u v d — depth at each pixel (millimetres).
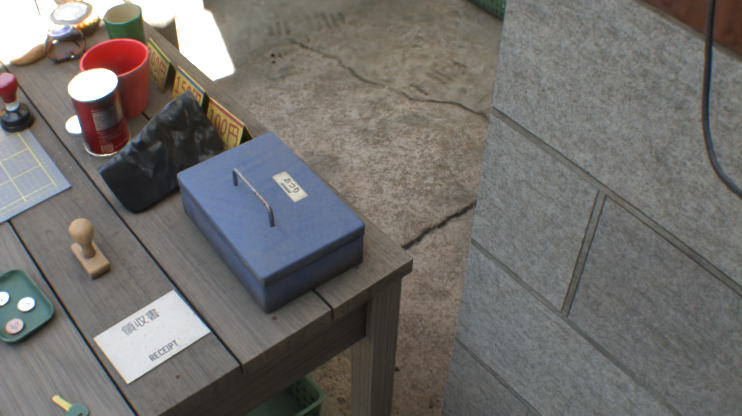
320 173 2223
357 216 1013
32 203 1119
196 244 1073
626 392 859
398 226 2088
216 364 942
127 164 1086
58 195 1135
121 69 1274
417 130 2353
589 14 663
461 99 2457
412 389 1751
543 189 821
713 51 579
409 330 1861
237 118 1255
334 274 1029
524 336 974
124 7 1357
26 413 887
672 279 726
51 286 1025
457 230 2079
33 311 986
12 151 1197
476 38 2692
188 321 982
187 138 1154
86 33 1407
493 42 2677
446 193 2173
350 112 2407
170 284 1025
